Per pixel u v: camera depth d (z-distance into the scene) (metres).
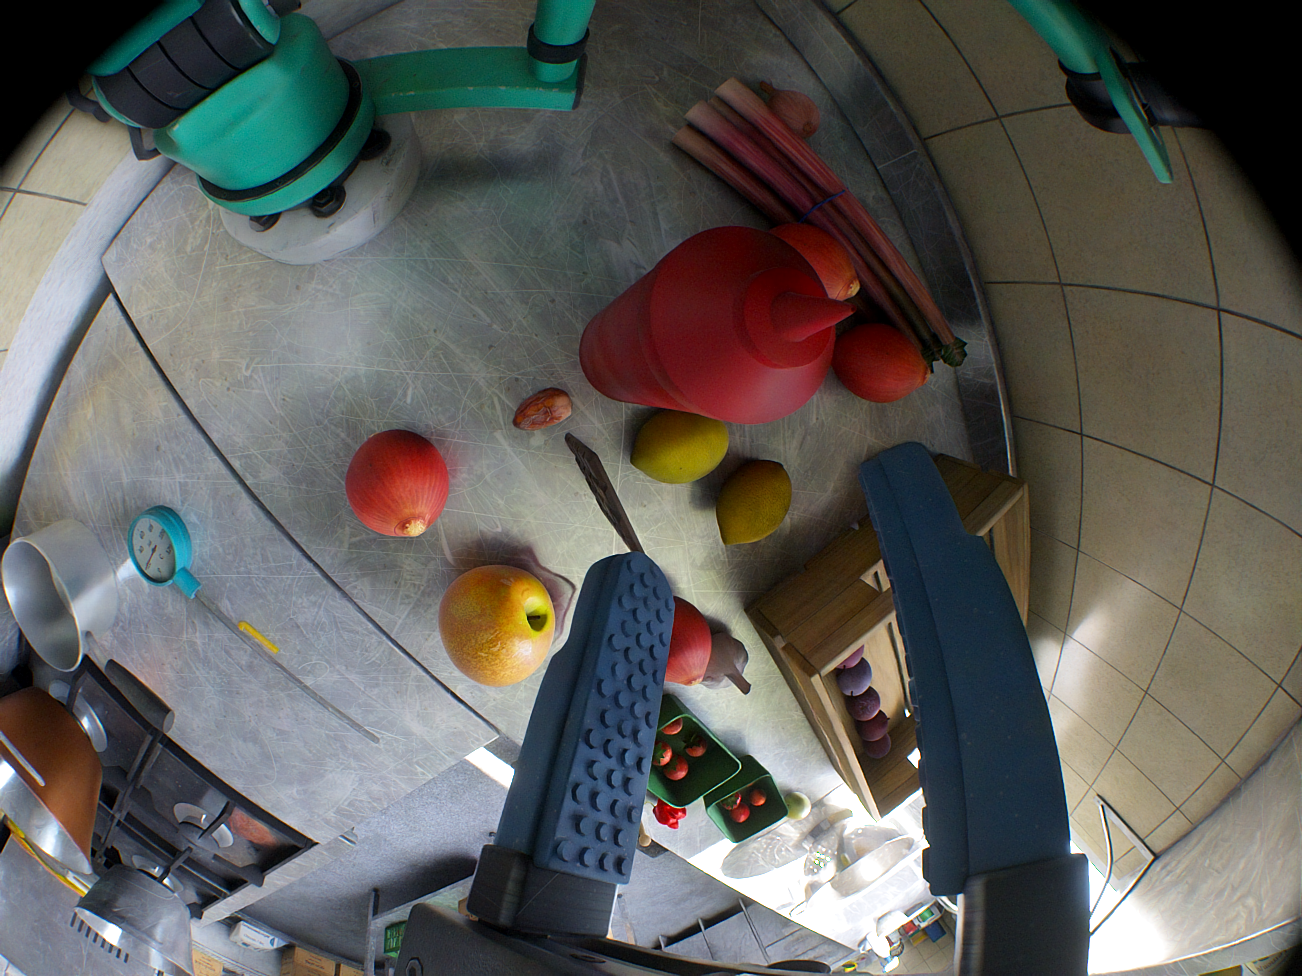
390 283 0.232
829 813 0.706
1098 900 0.302
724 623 0.434
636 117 0.202
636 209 0.244
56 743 0.219
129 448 0.208
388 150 0.152
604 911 0.057
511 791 0.061
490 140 0.193
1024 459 0.349
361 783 0.424
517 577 0.305
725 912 3.035
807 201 0.223
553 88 0.130
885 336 0.269
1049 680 0.475
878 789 0.555
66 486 0.187
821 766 0.613
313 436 0.266
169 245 0.145
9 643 0.192
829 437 0.366
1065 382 0.241
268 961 1.804
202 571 0.279
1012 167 0.135
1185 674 0.207
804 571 0.429
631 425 0.325
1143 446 0.188
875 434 0.375
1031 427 0.315
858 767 0.421
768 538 0.400
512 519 0.337
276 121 0.071
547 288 0.262
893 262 0.242
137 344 0.173
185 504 0.251
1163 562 0.211
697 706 0.479
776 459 0.365
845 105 0.196
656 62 0.173
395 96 0.111
